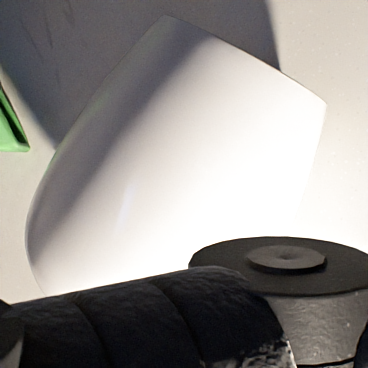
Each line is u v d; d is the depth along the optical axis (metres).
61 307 0.058
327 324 0.065
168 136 0.179
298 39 0.238
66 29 0.285
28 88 0.293
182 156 0.178
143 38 0.198
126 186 0.180
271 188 0.186
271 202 0.188
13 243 0.293
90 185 0.184
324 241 0.082
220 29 0.252
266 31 0.244
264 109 0.181
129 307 0.060
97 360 0.055
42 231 0.192
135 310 0.060
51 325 0.056
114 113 0.187
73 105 0.281
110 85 0.195
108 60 0.274
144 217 0.178
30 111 0.292
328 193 0.232
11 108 0.292
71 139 0.197
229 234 0.183
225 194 0.180
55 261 0.188
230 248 0.079
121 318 0.058
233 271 0.068
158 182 0.178
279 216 0.192
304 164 0.195
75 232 0.184
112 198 0.180
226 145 0.179
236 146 0.179
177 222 0.178
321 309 0.064
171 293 0.064
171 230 0.178
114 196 0.180
